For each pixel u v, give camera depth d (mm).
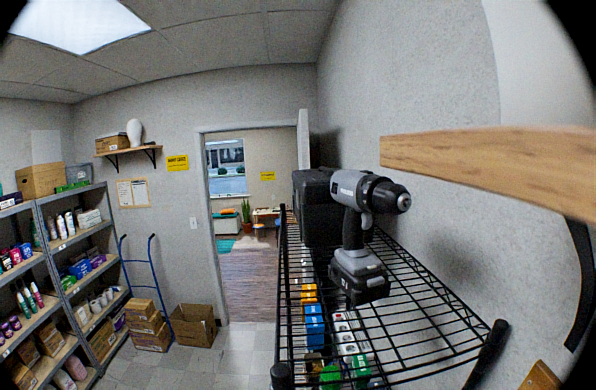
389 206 315
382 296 404
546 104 75
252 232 5656
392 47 564
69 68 1122
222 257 4339
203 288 2385
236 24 1167
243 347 2179
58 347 1216
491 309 287
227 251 4594
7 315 925
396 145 133
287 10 1065
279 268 551
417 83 481
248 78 1943
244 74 1934
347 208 433
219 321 2481
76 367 1322
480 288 321
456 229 397
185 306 2349
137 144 1899
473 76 299
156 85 1925
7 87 849
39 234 1210
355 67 909
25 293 1037
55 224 1735
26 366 790
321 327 821
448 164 86
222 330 2429
